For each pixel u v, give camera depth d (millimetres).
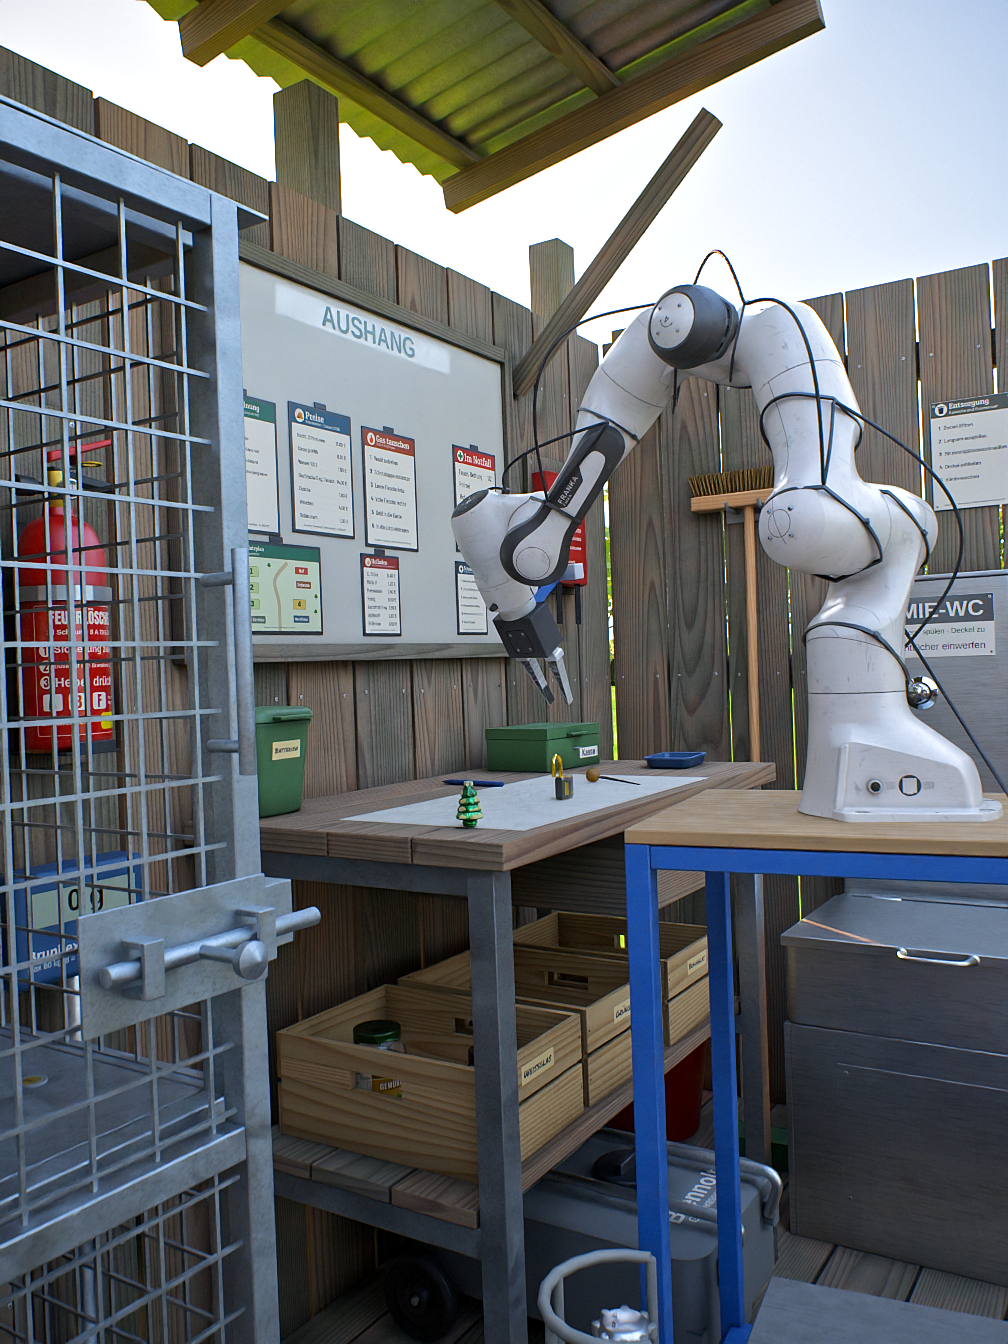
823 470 1167
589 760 2210
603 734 2786
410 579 2087
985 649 2222
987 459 2335
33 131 678
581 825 1442
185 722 1629
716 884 1504
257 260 1747
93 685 1339
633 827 1206
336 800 1766
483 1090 1325
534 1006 1689
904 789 1193
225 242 807
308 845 1445
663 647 2758
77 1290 986
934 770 1184
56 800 688
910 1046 1898
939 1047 1871
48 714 1312
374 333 2015
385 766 2032
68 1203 688
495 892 1313
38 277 962
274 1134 1583
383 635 2007
